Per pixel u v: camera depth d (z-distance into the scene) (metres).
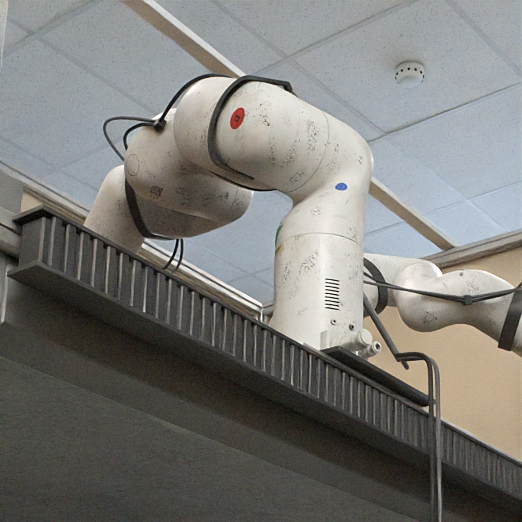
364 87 4.111
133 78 4.080
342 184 1.223
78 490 1.350
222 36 3.849
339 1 3.672
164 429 1.125
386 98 4.174
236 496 1.364
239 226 5.110
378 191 2.564
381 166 4.612
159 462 1.234
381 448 1.096
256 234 5.179
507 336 1.777
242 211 1.531
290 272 1.188
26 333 0.773
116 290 0.796
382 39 3.851
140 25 3.802
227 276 5.602
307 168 1.209
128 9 3.726
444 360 2.783
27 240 0.755
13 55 3.966
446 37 3.835
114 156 4.575
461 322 1.765
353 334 1.126
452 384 2.752
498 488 1.230
